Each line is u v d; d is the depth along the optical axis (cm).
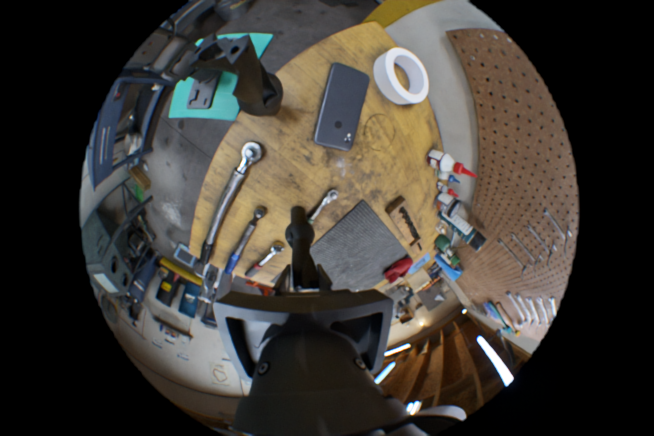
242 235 23.4
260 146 16.2
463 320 198.1
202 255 21.4
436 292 330.9
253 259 30.0
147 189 51.6
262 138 16.5
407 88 15.7
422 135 22.4
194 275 141.5
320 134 17.8
